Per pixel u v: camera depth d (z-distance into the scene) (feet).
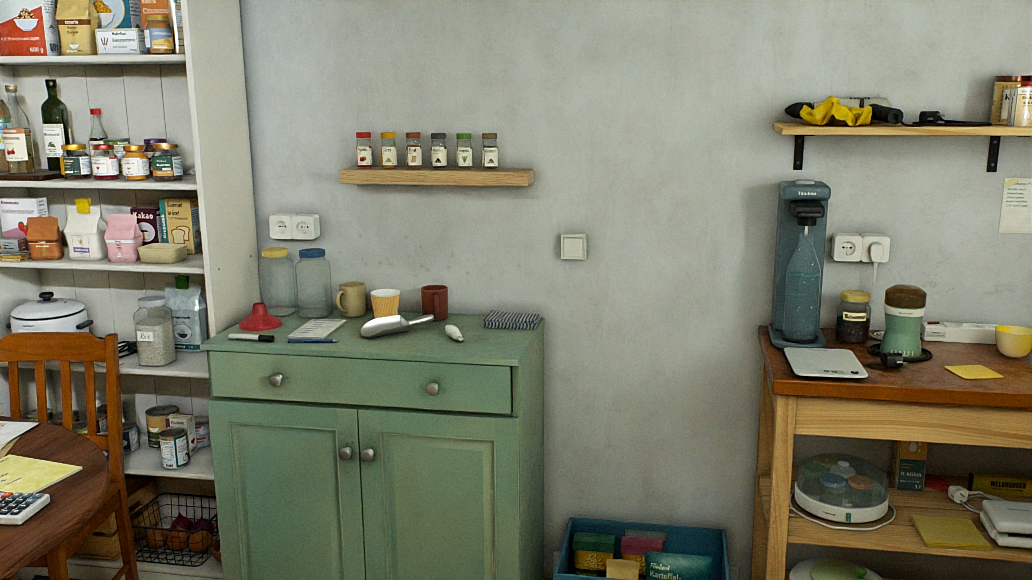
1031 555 7.062
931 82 7.820
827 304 8.408
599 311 8.822
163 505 10.015
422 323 8.486
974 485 8.122
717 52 8.084
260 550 8.443
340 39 8.681
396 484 8.025
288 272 9.332
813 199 7.692
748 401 8.753
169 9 8.232
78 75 9.163
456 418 7.770
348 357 7.815
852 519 7.496
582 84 8.362
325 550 8.314
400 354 7.716
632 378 8.914
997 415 6.877
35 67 9.230
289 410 8.049
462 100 8.599
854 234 8.148
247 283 9.071
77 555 9.467
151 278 9.535
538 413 8.774
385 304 8.701
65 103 9.259
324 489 8.170
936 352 7.670
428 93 8.644
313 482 8.175
